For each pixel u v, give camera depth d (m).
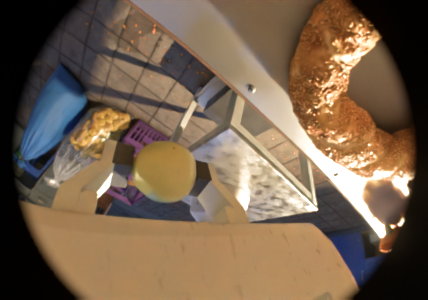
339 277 0.080
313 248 0.089
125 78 1.104
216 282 0.053
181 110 1.207
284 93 0.122
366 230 1.803
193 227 0.065
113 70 1.075
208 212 0.106
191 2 0.092
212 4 0.091
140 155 0.083
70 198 0.055
